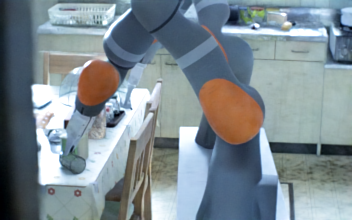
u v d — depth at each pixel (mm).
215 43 2349
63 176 2781
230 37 3116
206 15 3152
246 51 3114
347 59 4884
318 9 5281
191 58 2320
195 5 3215
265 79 4942
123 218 2840
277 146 5119
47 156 2978
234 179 2382
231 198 2394
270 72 4925
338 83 4896
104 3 5432
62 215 2711
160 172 4779
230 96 2289
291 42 4855
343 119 4959
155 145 5209
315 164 4928
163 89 5033
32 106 148
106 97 2569
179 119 5078
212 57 2321
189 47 2311
